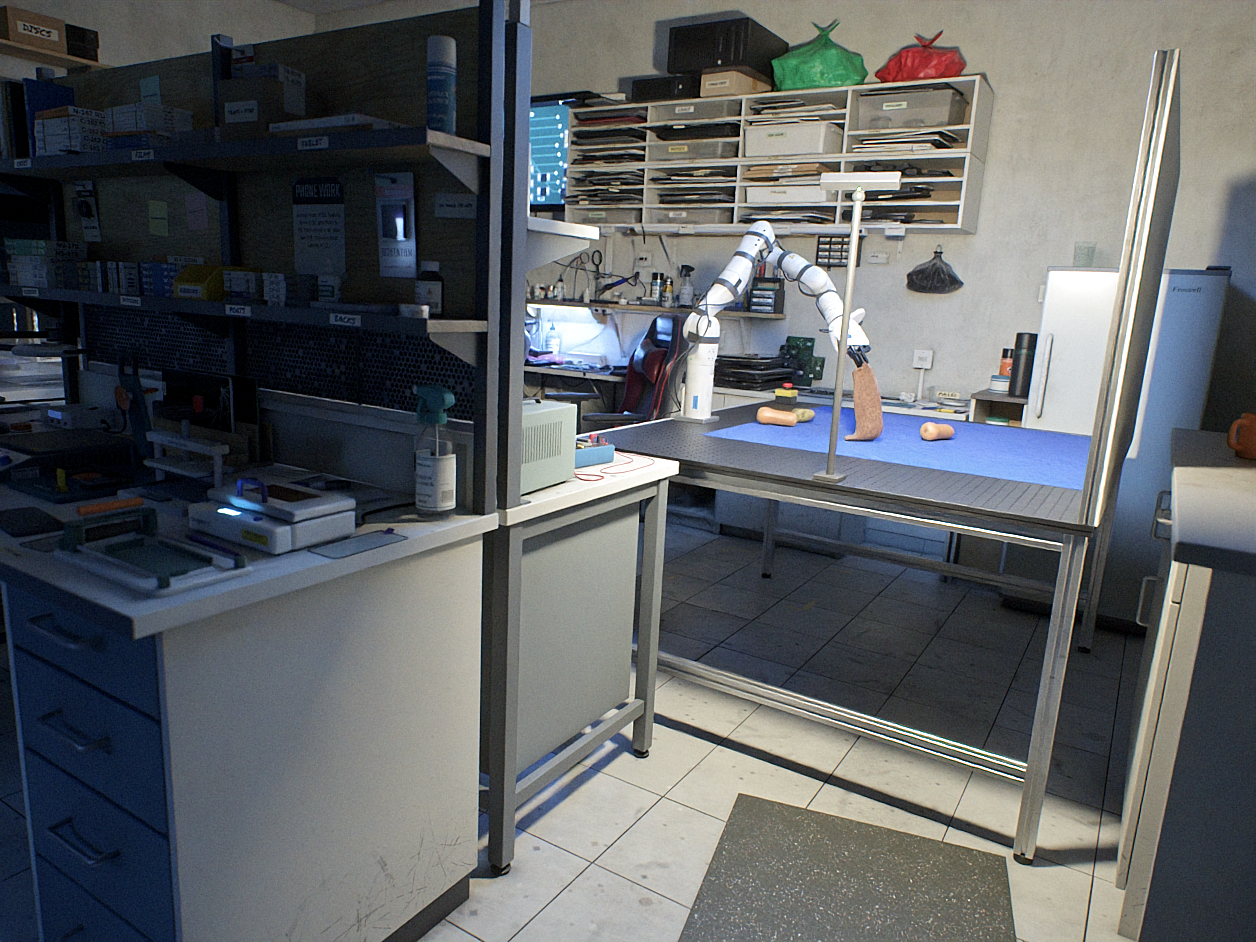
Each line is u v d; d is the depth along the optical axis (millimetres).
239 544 1276
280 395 1851
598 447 1991
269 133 1449
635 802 2016
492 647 1648
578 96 4350
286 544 1235
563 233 1570
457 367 1572
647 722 2184
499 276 1441
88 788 1214
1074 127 3609
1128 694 2735
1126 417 2075
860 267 4170
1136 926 1645
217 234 1825
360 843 1380
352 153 1418
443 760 1525
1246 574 1070
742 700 2557
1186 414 3023
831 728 2416
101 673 1135
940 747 1920
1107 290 3093
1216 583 1090
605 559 1971
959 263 3929
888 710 2541
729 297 2819
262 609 1154
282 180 1689
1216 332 2941
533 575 1740
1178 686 1546
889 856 1850
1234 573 1079
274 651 1181
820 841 1889
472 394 1562
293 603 1195
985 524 1796
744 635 3053
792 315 4390
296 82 1527
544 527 1684
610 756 2210
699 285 4644
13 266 2029
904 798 2090
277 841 1236
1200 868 1149
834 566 3912
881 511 1920
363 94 1538
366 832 1388
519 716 1775
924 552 4204
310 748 1261
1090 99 3563
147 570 1097
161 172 1841
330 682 1274
